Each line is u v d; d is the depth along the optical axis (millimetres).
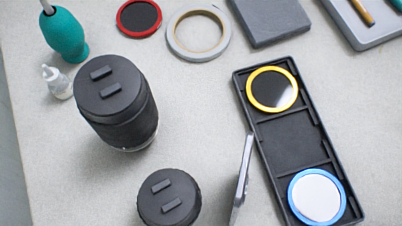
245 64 580
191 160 523
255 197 502
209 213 495
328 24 606
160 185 413
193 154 526
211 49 576
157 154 526
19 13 620
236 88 548
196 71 576
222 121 544
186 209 410
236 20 611
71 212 498
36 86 569
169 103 556
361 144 529
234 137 535
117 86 390
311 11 616
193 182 438
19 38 602
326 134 516
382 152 524
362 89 561
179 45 580
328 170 508
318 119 528
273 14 590
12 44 598
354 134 534
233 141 532
